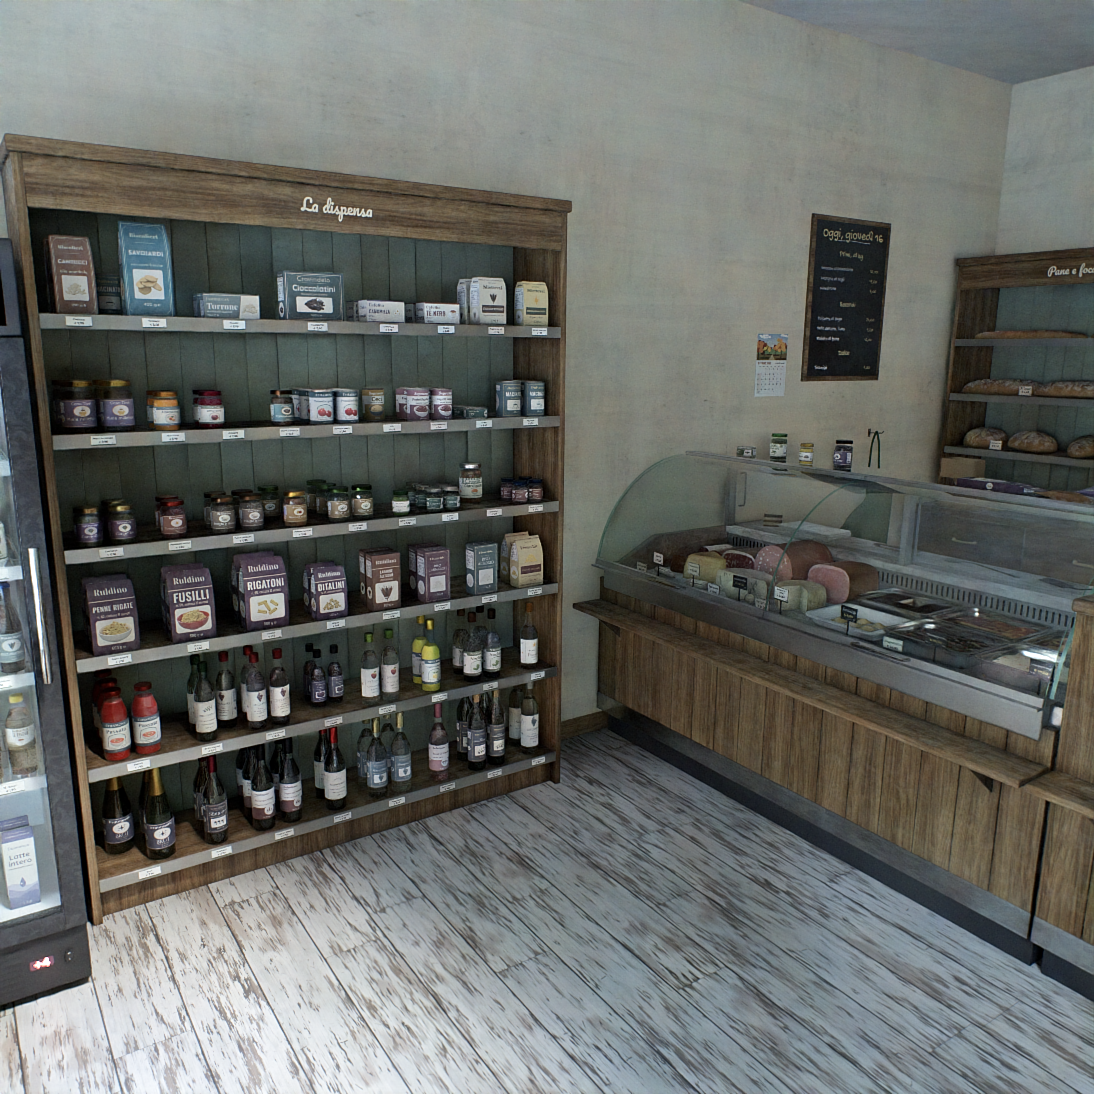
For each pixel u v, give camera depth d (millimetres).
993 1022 2379
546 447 3448
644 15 3646
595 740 4085
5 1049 2260
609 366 3864
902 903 2892
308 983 2504
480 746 3450
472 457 3551
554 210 3170
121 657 2643
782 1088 2160
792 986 2508
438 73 3214
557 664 3559
